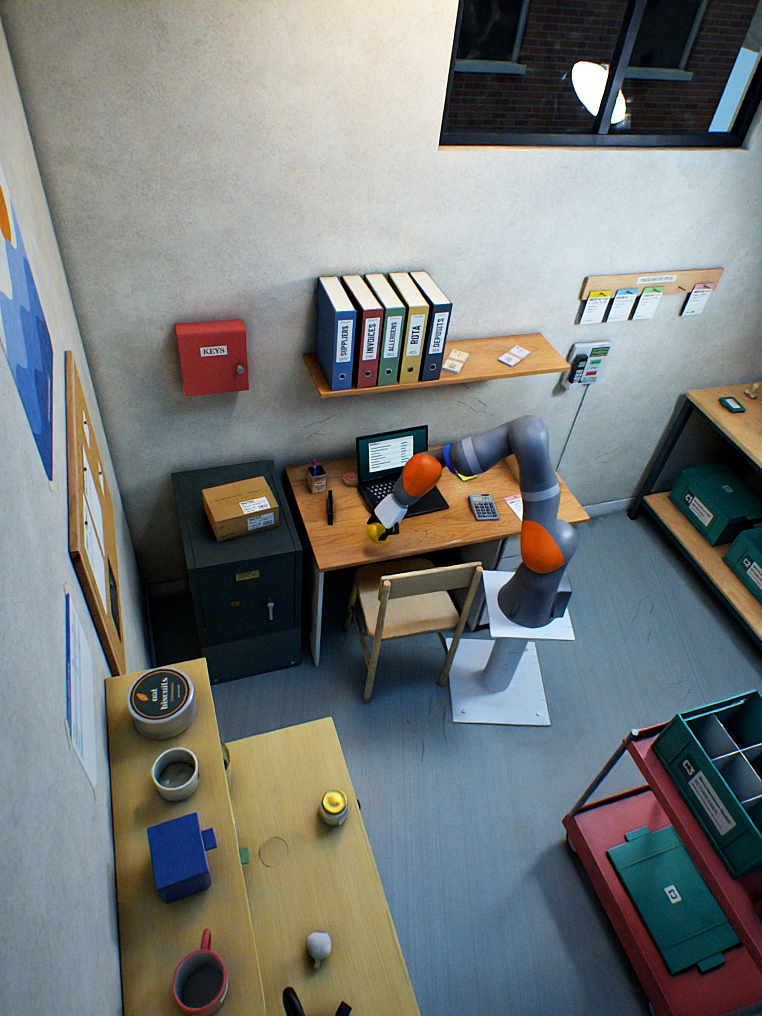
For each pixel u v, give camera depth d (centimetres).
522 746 291.6
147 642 288.0
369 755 281.9
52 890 78.9
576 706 308.1
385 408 289.9
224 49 182.2
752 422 324.8
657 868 240.6
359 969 152.2
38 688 88.4
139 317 227.0
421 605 282.2
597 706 309.2
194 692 146.7
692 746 191.3
